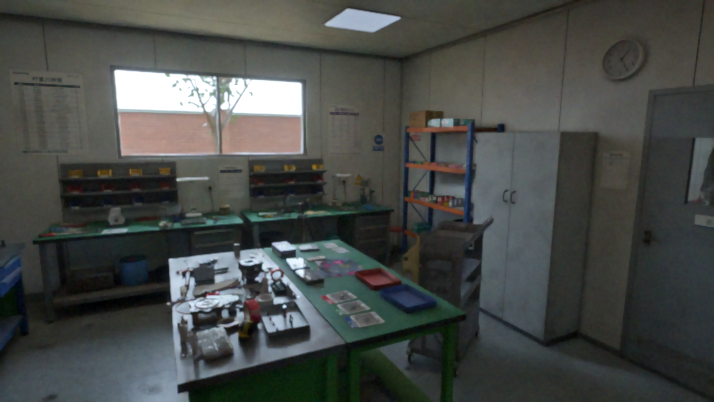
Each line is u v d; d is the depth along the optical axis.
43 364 3.016
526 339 3.434
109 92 4.201
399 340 1.950
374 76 5.560
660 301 2.885
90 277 3.918
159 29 4.255
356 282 2.518
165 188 4.409
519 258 3.459
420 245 2.877
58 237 3.605
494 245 3.716
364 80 5.500
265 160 5.016
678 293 2.779
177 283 2.484
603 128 3.180
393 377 2.553
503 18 3.800
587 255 3.367
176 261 2.925
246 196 4.994
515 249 3.493
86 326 3.625
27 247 4.070
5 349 3.226
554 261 3.202
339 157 5.491
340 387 2.448
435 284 2.826
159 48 4.351
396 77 5.719
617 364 3.059
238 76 4.812
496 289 3.727
